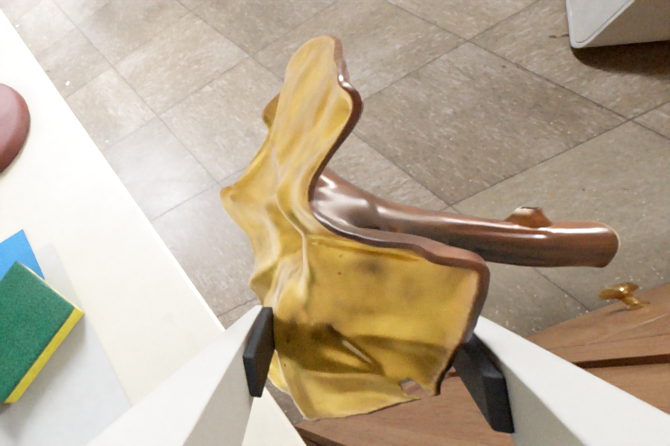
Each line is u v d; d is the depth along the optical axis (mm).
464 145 764
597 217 644
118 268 247
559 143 700
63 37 1464
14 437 236
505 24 808
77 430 221
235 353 67
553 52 753
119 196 266
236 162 968
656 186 626
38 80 352
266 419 183
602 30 671
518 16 802
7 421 242
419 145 799
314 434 547
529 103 741
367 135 852
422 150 794
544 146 708
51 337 226
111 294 243
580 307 616
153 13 1291
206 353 69
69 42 1437
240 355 69
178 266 230
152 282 233
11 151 321
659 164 633
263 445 180
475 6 846
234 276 872
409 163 796
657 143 643
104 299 243
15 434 237
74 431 221
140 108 1170
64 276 262
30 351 228
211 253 914
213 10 1178
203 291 891
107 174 278
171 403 53
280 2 1079
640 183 635
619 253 618
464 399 433
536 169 701
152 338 221
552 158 697
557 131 707
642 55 692
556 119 714
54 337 229
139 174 1086
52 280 265
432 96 821
